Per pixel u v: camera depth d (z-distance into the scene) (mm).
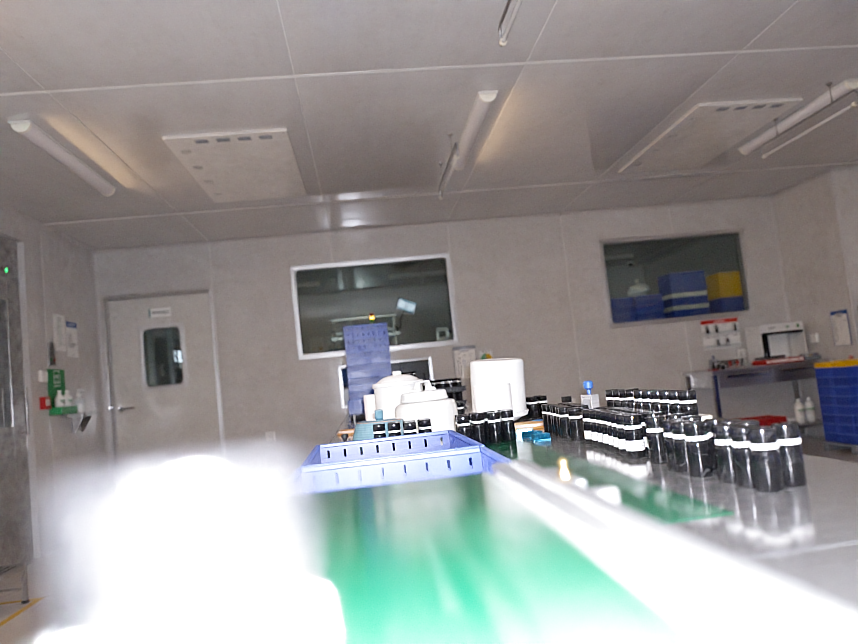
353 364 4602
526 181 5601
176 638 69
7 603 3701
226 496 73
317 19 2819
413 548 325
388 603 247
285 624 76
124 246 6367
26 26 2638
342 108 3748
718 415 6197
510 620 218
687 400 1207
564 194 6158
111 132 3738
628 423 1121
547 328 6753
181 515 70
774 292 7016
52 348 5335
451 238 6744
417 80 3496
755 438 759
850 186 6205
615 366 6782
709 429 912
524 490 464
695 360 6867
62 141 3786
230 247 6530
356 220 6318
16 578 4279
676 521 669
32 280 5140
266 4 2670
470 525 362
